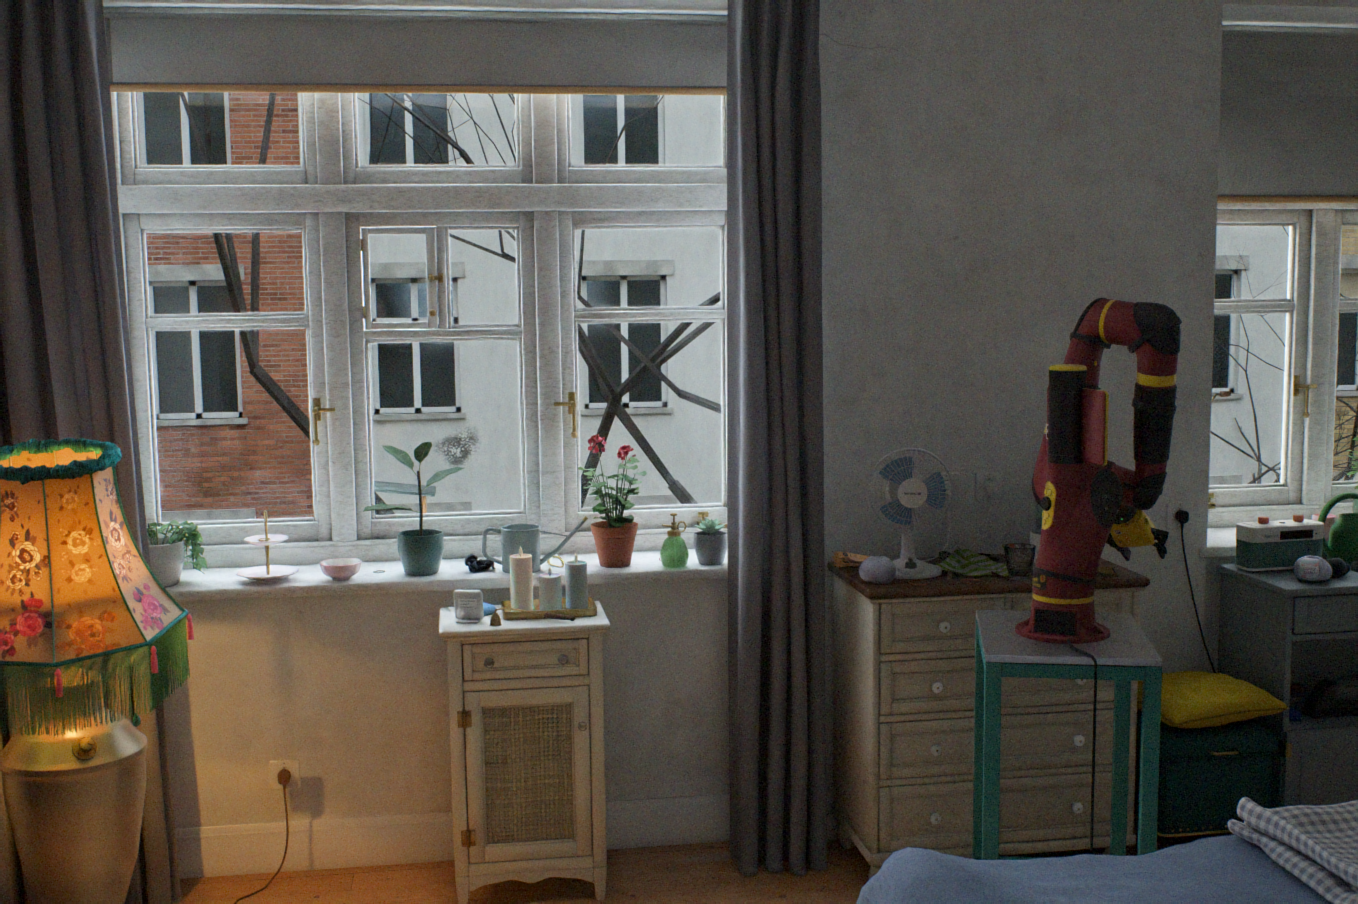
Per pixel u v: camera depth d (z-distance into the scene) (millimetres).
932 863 2574
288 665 4007
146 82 3932
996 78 4063
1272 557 4175
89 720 3300
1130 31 4107
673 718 4195
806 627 4066
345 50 4003
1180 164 4176
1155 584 4315
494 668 3726
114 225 3652
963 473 4182
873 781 3798
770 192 3836
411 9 4092
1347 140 4491
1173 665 4355
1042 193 4122
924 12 4010
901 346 4110
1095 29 4091
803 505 4025
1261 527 4158
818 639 3989
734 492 4019
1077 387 3175
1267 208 4557
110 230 3609
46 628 3106
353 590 3937
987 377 4160
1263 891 2522
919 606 3763
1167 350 3275
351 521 4236
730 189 3915
